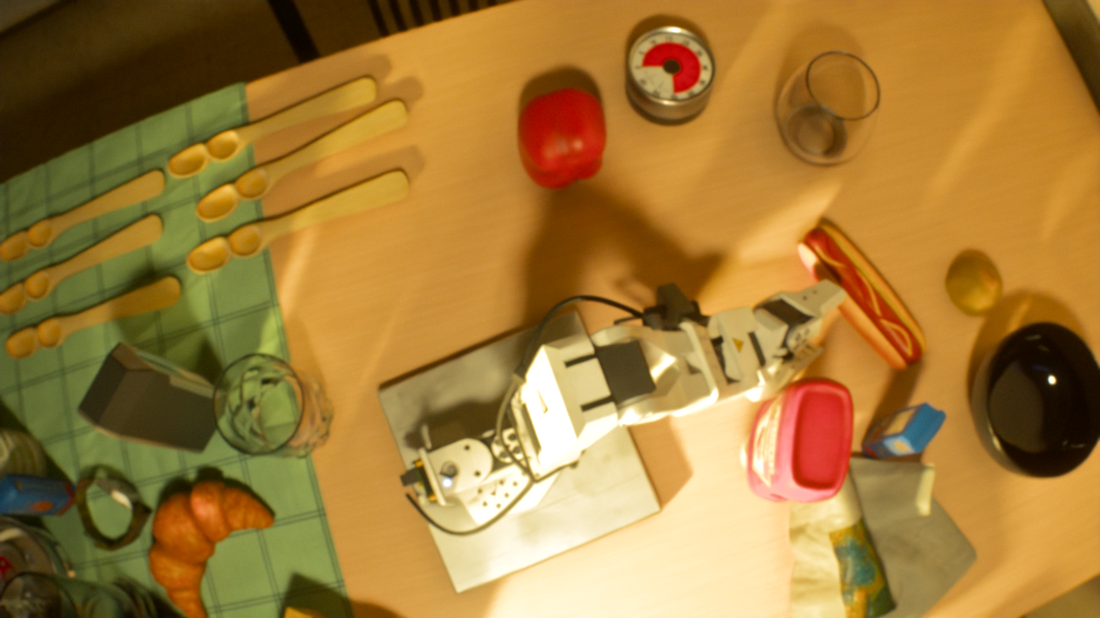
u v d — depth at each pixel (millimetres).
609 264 729
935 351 701
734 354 582
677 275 725
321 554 682
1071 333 625
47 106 1618
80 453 708
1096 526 656
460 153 757
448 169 754
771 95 760
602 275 727
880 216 730
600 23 782
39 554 676
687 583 668
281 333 726
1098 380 619
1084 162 736
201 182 762
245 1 1644
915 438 575
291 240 745
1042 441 660
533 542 663
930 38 770
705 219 735
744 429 694
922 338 675
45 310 741
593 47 776
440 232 741
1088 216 723
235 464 701
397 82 776
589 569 674
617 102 763
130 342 730
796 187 739
